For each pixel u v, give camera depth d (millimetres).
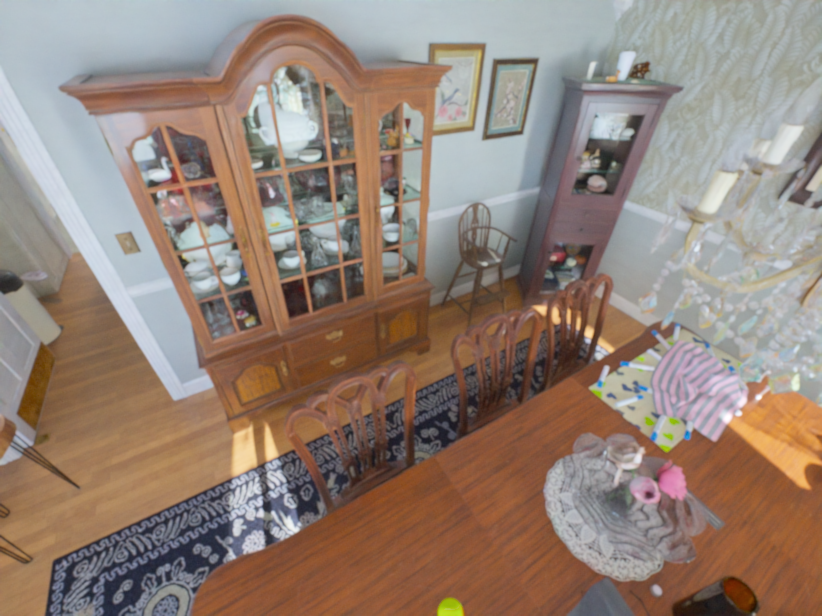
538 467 1266
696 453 1306
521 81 2410
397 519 1130
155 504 1881
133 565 1656
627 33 2515
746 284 615
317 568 1024
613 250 3124
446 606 908
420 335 2644
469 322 2929
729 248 2387
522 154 2811
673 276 2758
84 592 1569
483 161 2650
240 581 996
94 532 1768
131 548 1712
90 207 1619
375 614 942
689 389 1510
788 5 1826
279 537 1761
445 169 2516
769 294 2277
